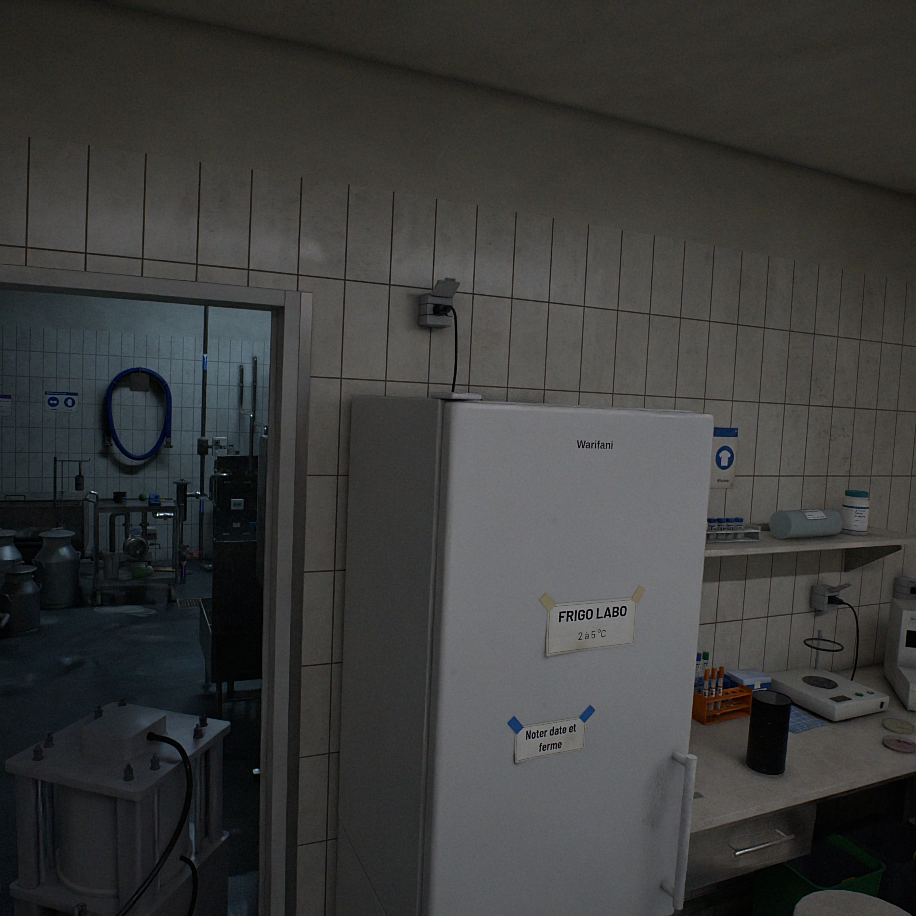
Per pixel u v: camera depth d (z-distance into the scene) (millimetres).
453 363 2026
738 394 2449
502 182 2039
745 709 2330
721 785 1870
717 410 2418
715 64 1783
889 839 2632
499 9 1584
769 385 2503
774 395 2516
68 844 1931
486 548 1346
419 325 1970
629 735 1519
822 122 2096
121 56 1633
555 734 1442
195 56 1696
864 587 2791
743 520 2506
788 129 2167
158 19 1657
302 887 1976
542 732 1429
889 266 2701
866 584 2795
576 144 2123
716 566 2474
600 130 2152
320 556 1921
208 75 1711
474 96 1984
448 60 1842
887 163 2397
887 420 2765
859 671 2759
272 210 1798
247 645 3989
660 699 1544
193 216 1726
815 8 1499
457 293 2013
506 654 1382
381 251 1917
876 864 2328
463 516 1322
